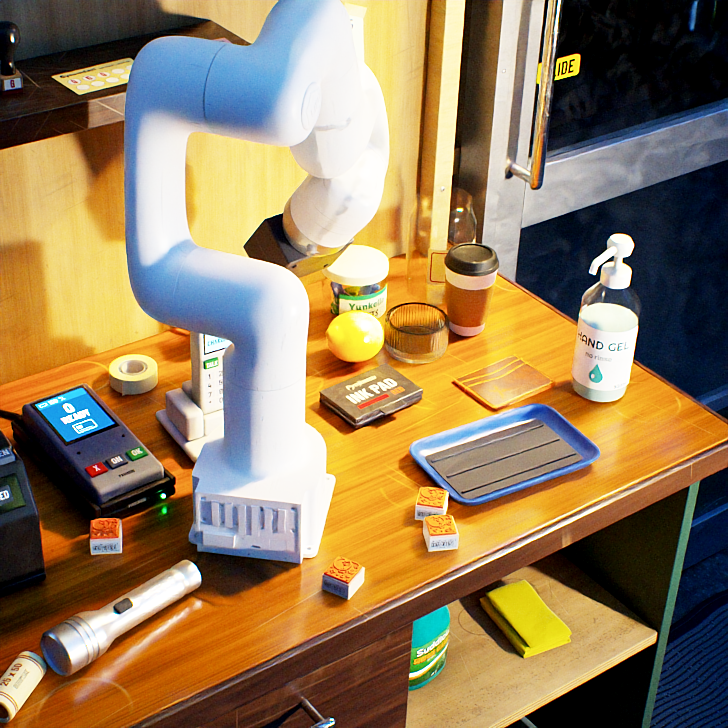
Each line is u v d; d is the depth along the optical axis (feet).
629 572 5.986
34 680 4.102
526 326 5.912
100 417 4.993
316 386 5.494
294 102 3.989
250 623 4.409
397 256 6.365
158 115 4.127
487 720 5.512
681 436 5.307
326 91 4.294
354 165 4.755
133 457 4.839
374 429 5.275
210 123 4.088
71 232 5.286
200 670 4.238
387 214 6.212
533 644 5.781
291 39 4.057
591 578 6.212
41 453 4.996
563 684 5.685
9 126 4.359
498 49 5.971
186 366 5.576
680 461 5.184
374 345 5.550
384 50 5.770
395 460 5.123
